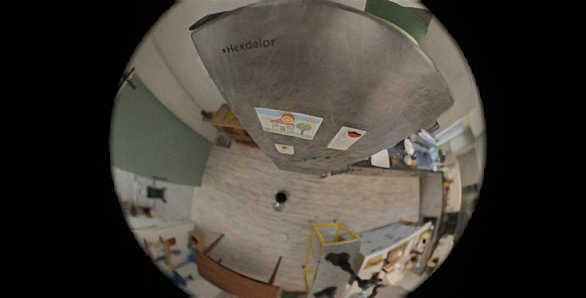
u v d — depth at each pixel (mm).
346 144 411
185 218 1030
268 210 1445
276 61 147
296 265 981
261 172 1704
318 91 202
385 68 106
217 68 150
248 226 1282
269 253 1079
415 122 177
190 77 688
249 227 1276
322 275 451
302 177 1708
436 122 331
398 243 474
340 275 426
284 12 61
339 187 1651
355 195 1586
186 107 1009
